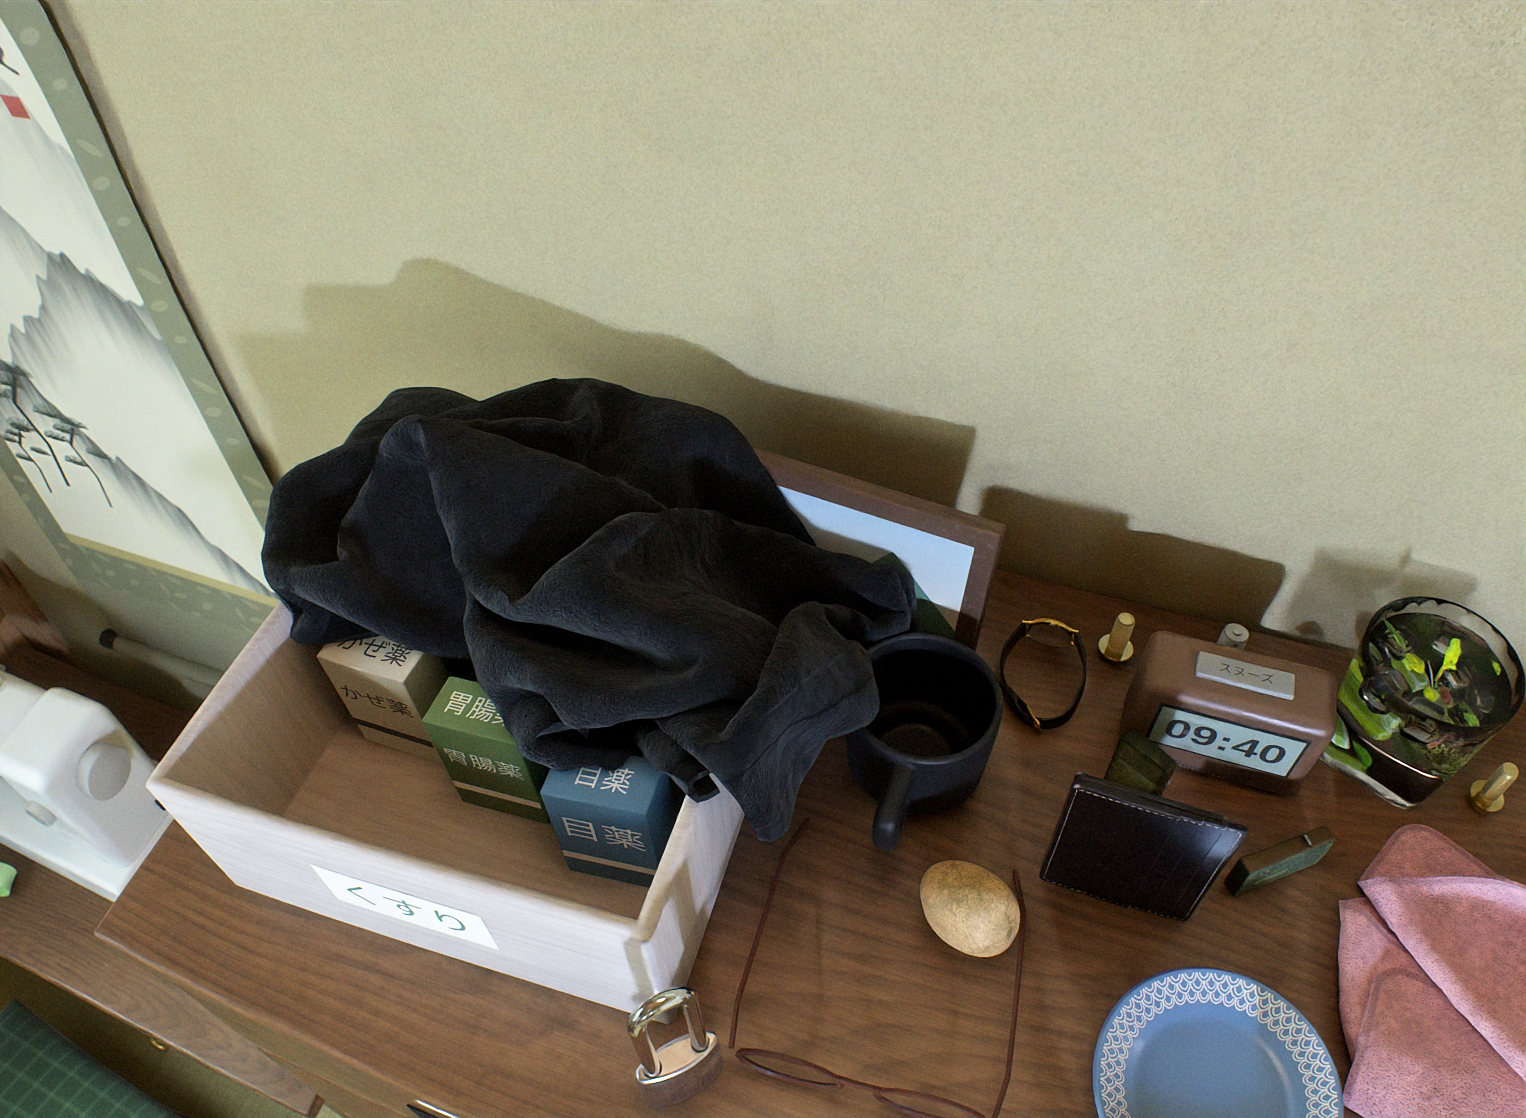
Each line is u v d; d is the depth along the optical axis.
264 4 0.583
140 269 0.787
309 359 0.810
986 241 0.543
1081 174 0.501
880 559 0.602
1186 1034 0.498
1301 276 0.499
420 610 0.560
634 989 0.487
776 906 0.554
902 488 0.692
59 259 0.818
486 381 0.758
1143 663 0.582
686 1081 0.472
